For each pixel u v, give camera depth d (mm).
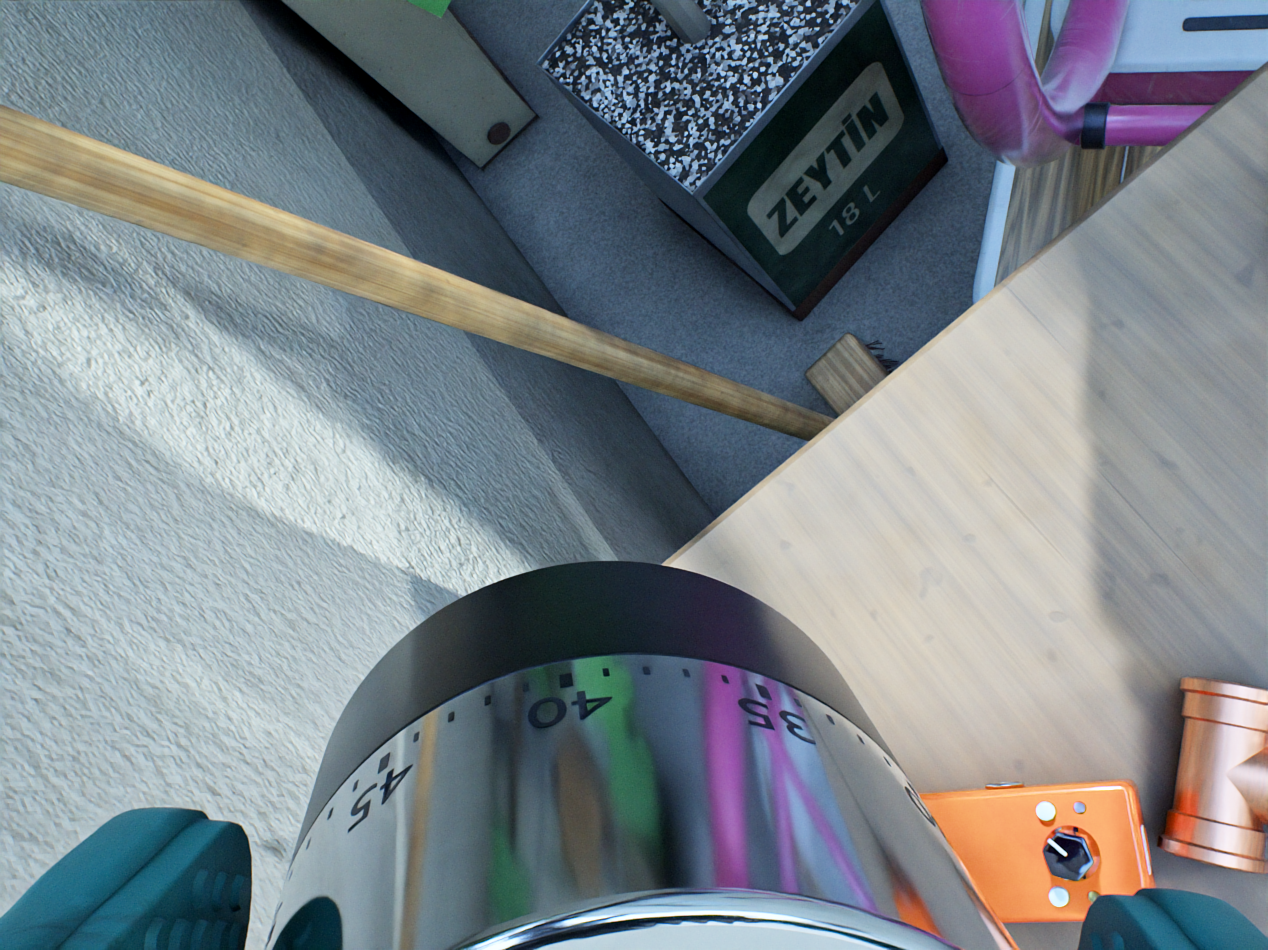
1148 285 403
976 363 422
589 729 98
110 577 376
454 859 85
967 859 356
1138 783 373
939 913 82
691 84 1075
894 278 1308
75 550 371
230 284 633
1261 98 400
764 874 78
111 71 717
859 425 435
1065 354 410
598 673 108
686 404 1382
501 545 693
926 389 428
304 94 1124
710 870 78
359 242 503
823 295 1332
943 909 84
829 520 433
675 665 110
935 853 95
